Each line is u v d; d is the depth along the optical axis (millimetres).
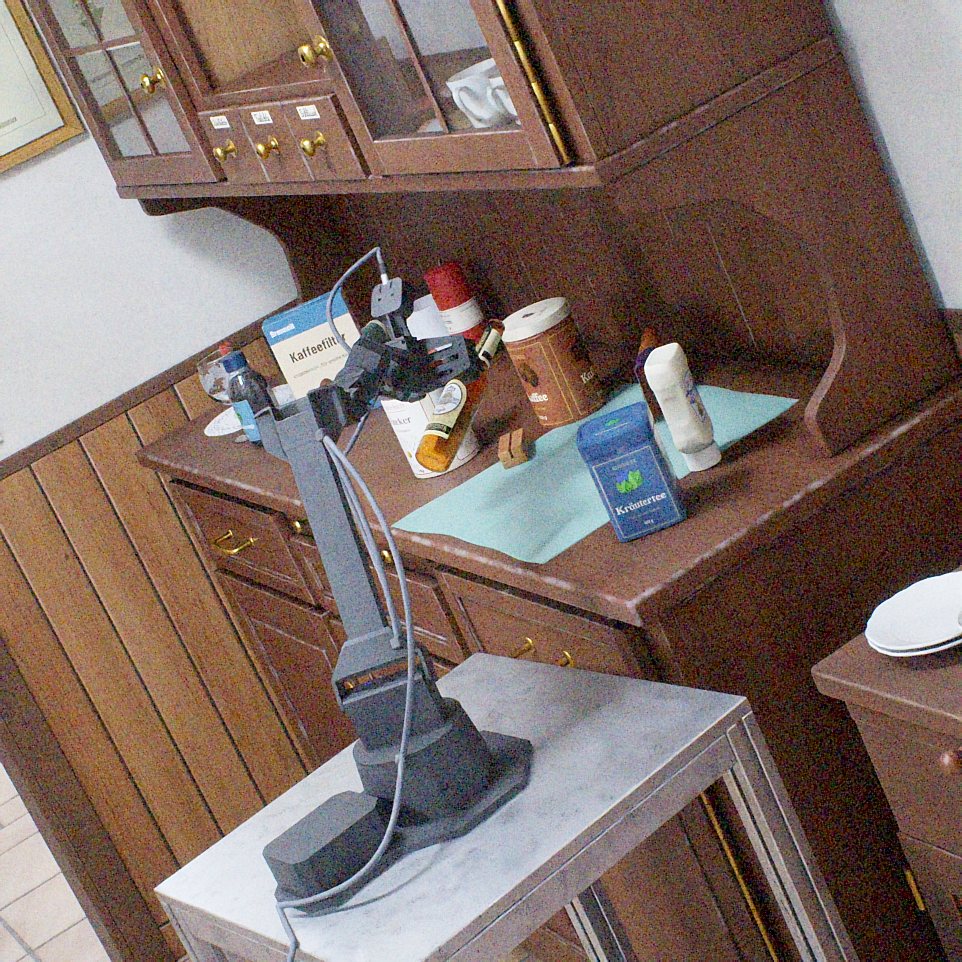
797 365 2816
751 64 2377
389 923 2094
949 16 2263
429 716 2249
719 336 2957
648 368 2561
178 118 3278
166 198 3779
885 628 2175
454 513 2843
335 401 2295
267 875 2297
